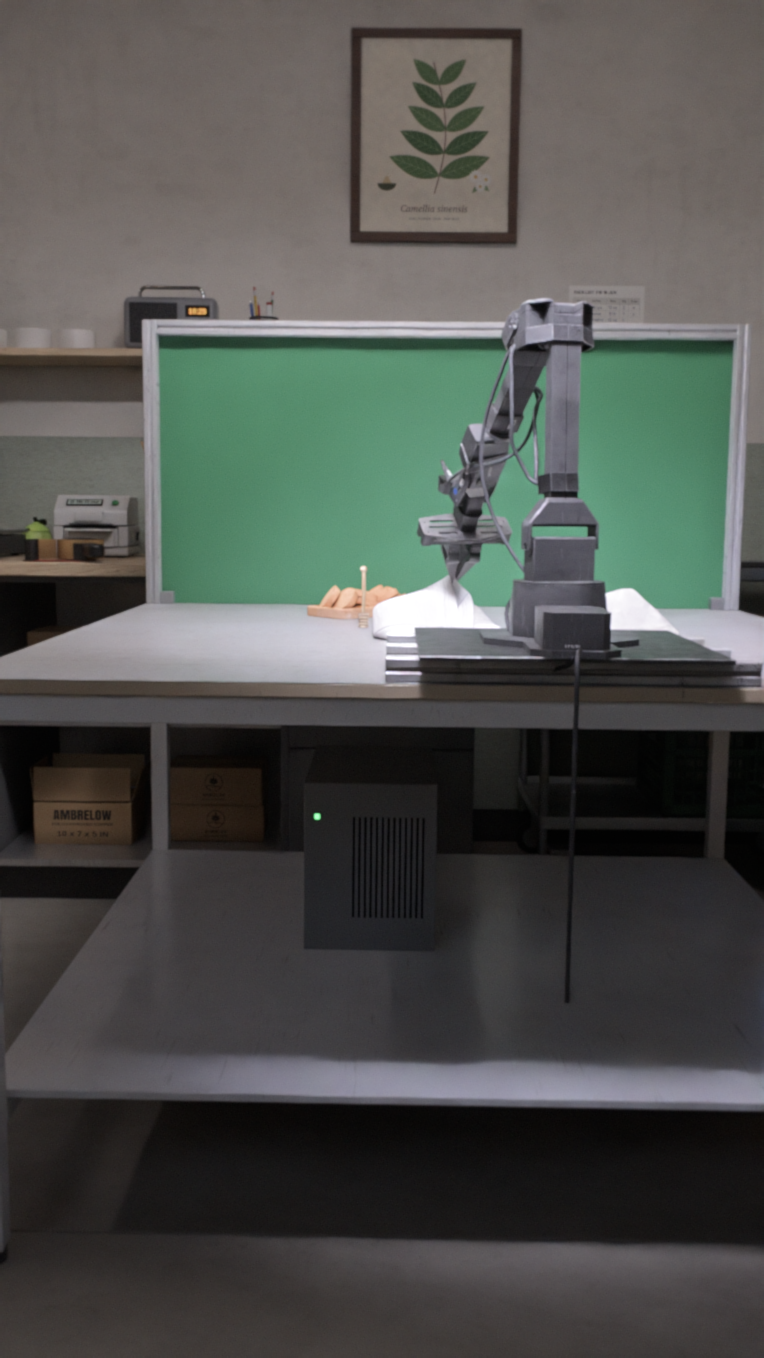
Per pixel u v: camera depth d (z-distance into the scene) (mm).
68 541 3080
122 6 3456
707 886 2554
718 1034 1827
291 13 3453
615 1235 1712
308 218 3525
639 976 2053
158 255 3543
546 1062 1728
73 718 1529
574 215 3516
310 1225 1729
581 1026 1850
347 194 3515
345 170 3507
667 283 3538
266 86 3479
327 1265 1637
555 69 3465
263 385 2695
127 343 3417
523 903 2430
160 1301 1559
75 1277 1606
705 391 2680
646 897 2476
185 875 2593
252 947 2170
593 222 3518
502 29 3430
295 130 3494
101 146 3506
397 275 3543
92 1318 1525
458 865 2687
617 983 2021
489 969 2077
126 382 3591
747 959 2137
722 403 2682
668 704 1513
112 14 3459
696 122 3479
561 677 1513
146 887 2508
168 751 2777
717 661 1477
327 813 2130
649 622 2168
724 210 3510
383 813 2128
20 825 3330
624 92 3471
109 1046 1765
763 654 1863
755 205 3507
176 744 3717
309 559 2743
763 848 3608
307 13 3453
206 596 2758
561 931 2270
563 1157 1918
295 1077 1674
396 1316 1535
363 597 2220
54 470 3626
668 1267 1641
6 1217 1639
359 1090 1639
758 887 3319
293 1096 1626
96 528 3360
